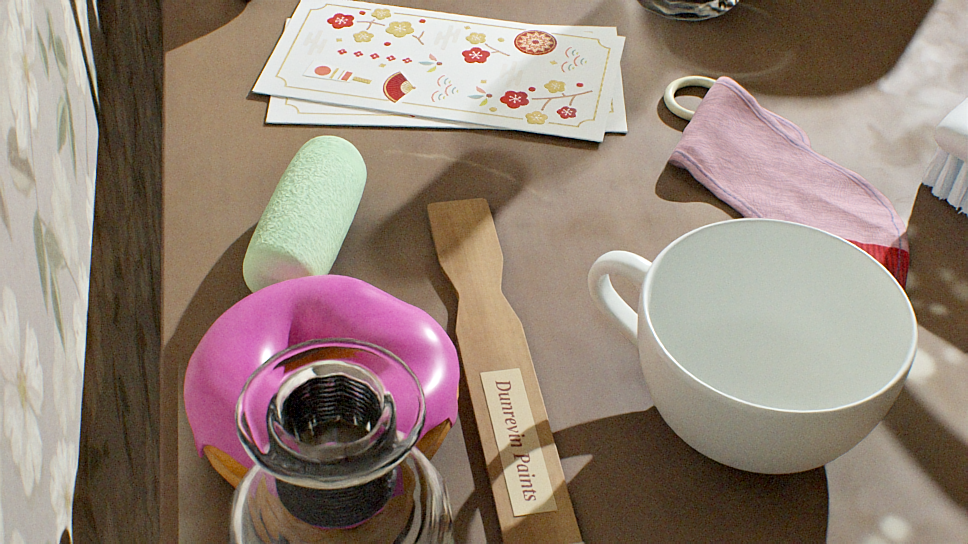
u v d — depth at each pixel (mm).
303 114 656
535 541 480
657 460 512
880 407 464
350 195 579
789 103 675
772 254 529
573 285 579
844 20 730
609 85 677
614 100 671
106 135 711
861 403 455
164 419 520
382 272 581
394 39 702
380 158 636
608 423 524
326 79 675
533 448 509
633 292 576
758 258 531
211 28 709
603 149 645
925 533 491
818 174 631
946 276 588
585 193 622
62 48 594
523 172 632
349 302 513
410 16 717
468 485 501
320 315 510
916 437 523
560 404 531
